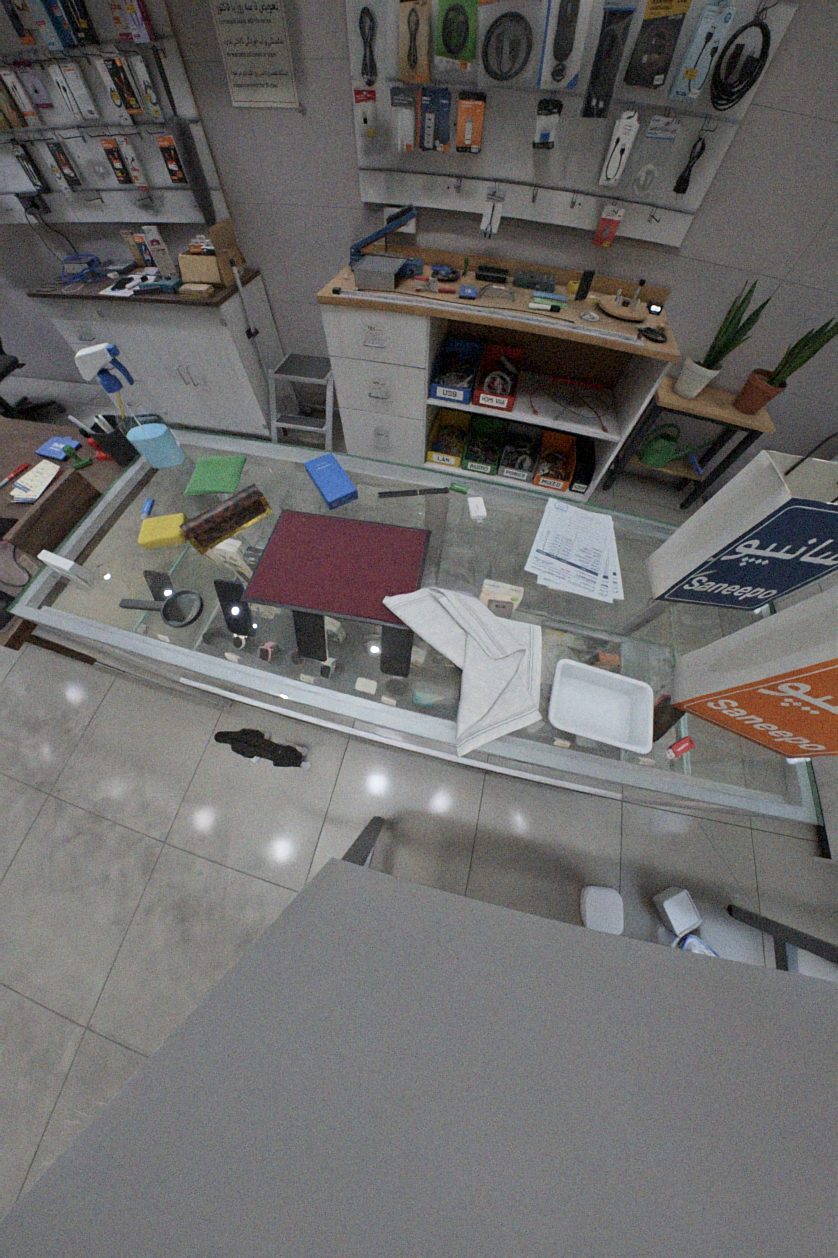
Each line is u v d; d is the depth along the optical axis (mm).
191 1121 131
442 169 1134
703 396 1518
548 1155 156
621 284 1317
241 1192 112
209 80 1037
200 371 1746
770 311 1254
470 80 933
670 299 1323
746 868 1173
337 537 627
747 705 418
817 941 826
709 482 1790
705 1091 221
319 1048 192
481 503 673
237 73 1013
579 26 766
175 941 1034
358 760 1328
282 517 646
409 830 1223
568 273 1333
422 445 1811
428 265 1427
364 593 576
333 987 252
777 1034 314
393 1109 165
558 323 1191
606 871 1171
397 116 1012
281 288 1644
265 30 920
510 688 496
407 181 1183
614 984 364
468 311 1204
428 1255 107
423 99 963
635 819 1252
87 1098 837
